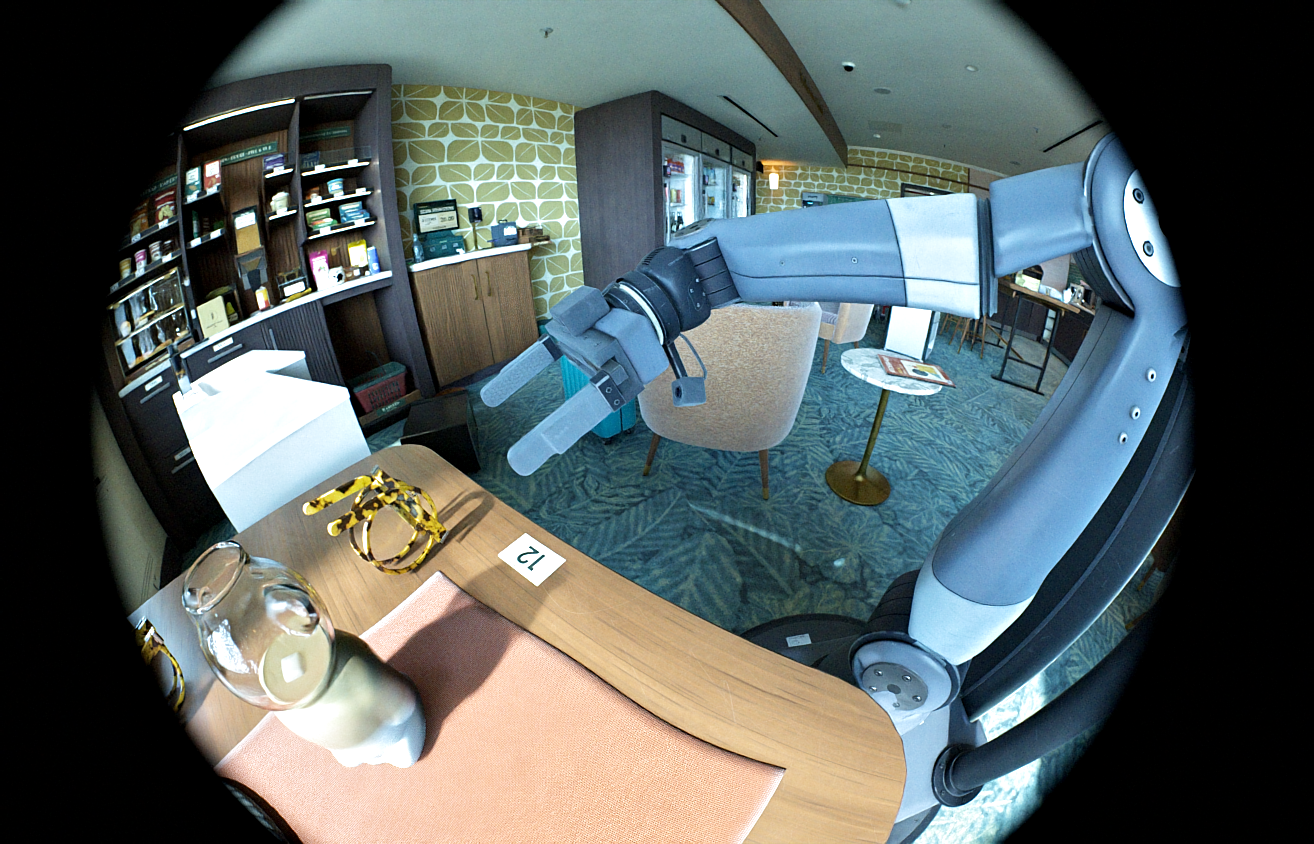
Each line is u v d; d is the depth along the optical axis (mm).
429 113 1826
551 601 243
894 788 106
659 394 1250
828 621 668
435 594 239
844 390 2240
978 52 1015
